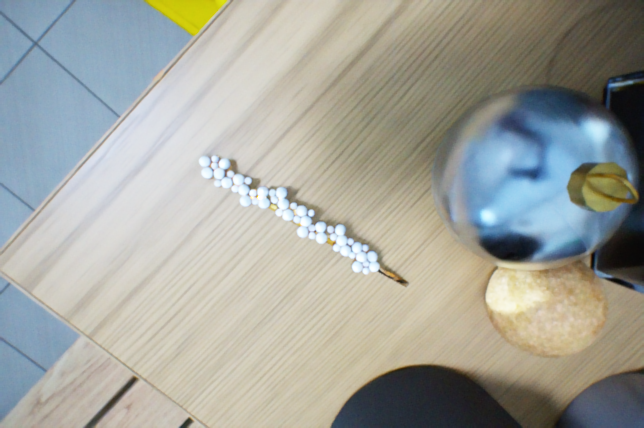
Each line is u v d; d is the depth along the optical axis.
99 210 0.162
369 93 0.165
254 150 0.164
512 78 0.170
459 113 0.170
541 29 0.169
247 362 0.177
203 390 0.177
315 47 0.161
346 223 0.172
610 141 0.118
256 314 0.174
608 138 0.118
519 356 0.189
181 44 1.037
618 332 0.193
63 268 0.163
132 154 0.160
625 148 0.120
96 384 0.682
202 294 0.171
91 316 0.167
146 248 0.166
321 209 0.170
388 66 0.165
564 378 0.194
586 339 0.149
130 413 0.696
